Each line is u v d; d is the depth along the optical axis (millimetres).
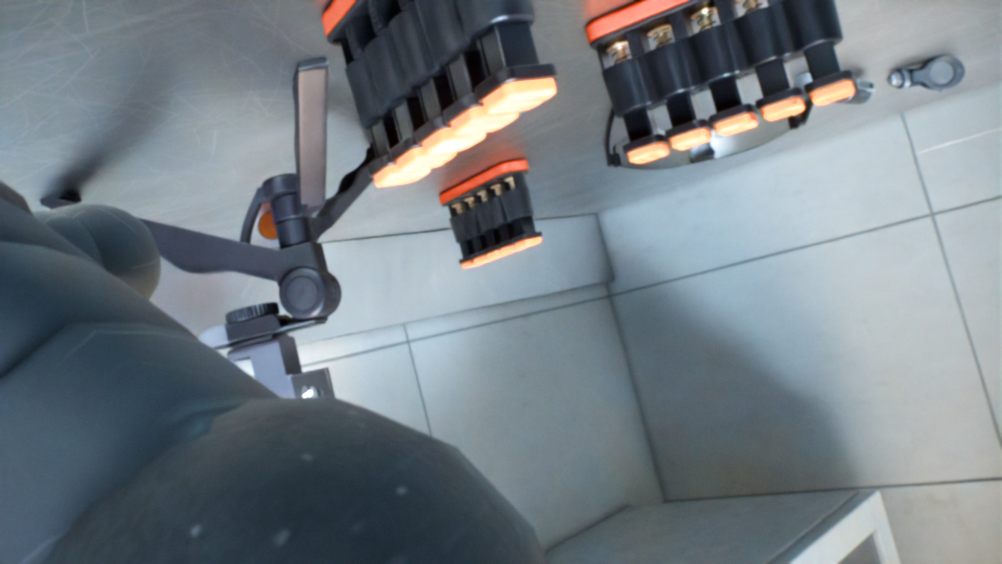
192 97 427
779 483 1214
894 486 1118
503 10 277
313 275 499
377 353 1019
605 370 1307
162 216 665
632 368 1347
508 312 1191
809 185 1151
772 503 1091
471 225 827
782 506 1066
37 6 303
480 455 1093
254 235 838
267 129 509
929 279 1069
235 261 512
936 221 1059
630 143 452
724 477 1266
